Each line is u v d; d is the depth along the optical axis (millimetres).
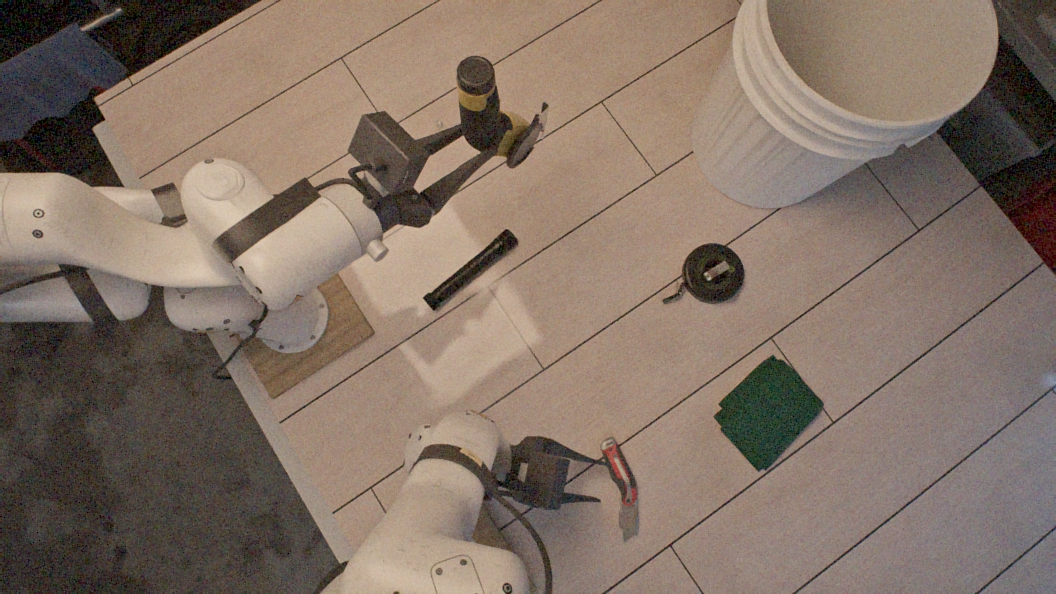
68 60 1170
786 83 706
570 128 1056
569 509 938
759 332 991
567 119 1059
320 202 561
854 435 961
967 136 1214
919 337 991
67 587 1575
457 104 1064
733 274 983
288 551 1597
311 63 1078
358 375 975
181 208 679
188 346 1697
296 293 541
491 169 1041
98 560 1589
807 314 997
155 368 1685
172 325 1708
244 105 1062
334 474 946
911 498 943
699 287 979
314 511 938
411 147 539
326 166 1041
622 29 1093
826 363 982
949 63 775
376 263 1009
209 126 1054
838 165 814
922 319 996
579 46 1086
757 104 769
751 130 828
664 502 940
